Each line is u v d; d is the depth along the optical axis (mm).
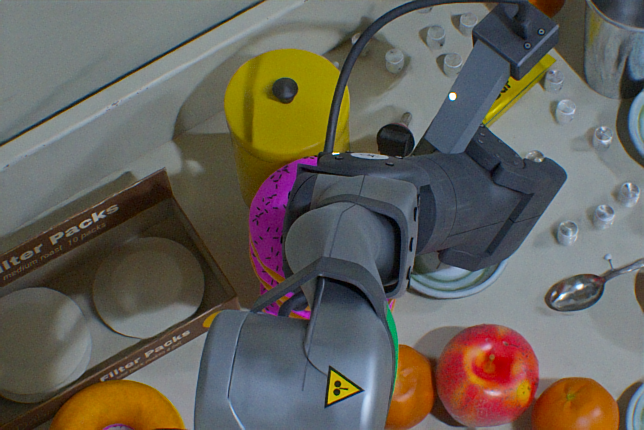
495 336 1023
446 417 1069
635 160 1167
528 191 979
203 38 1129
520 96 1187
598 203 1149
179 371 1094
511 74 940
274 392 566
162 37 1133
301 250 637
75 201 1167
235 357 572
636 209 1145
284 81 1046
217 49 1126
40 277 1117
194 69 1128
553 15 1214
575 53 1218
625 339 1093
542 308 1108
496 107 1172
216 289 1123
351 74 1215
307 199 786
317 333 578
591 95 1197
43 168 1111
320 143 1042
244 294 1122
